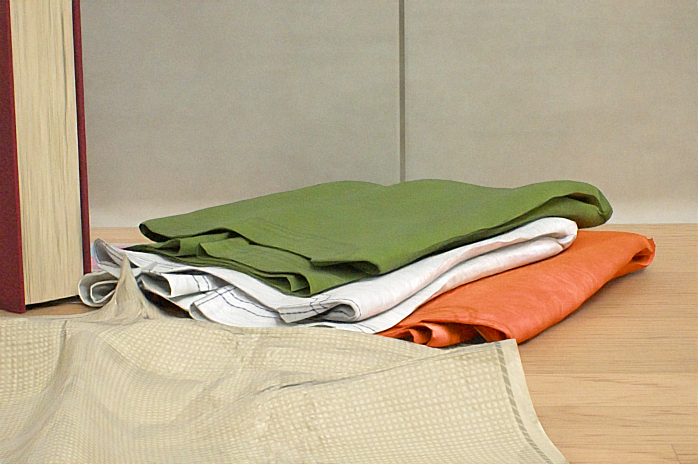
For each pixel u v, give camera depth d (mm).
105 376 615
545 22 933
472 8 932
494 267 777
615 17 931
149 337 656
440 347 705
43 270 774
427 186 872
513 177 950
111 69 944
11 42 746
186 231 818
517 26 934
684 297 785
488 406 594
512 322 699
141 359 648
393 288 718
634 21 931
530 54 936
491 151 947
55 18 760
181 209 959
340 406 589
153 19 938
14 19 748
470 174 950
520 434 585
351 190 898
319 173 952
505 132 945
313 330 662
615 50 935
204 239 791
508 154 947
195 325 663
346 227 796
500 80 940
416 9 933
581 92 940
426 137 947
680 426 606
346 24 936
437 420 589
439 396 593
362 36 937
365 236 776
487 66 938
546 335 725
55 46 762
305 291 737
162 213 959
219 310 732
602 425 608
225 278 747
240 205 863
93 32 940
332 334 660
